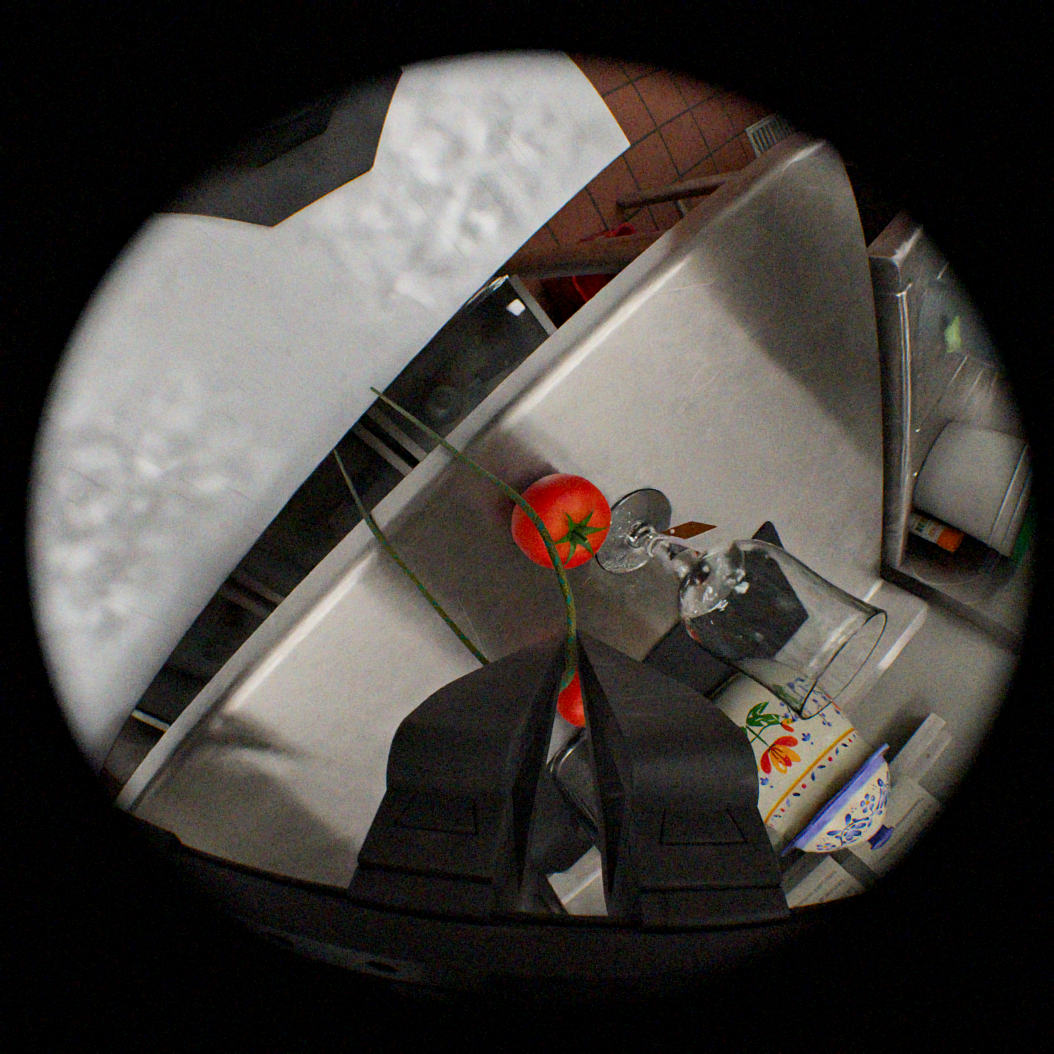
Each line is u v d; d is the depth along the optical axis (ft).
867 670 2.144
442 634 0.928
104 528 0.990
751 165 0.864
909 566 2.224
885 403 1.493
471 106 0.953
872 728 2.055
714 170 3.782
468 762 0.213
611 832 0.284
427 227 1.058
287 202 0.866
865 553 2.031
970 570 2.017
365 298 1.071
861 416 1.406
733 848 0.179
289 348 1.039
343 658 0.833
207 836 0.861
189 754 0.756
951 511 1.910
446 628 0.926
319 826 1.022
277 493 1.183
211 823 0.851
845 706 2.119
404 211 1.015
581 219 3.455
